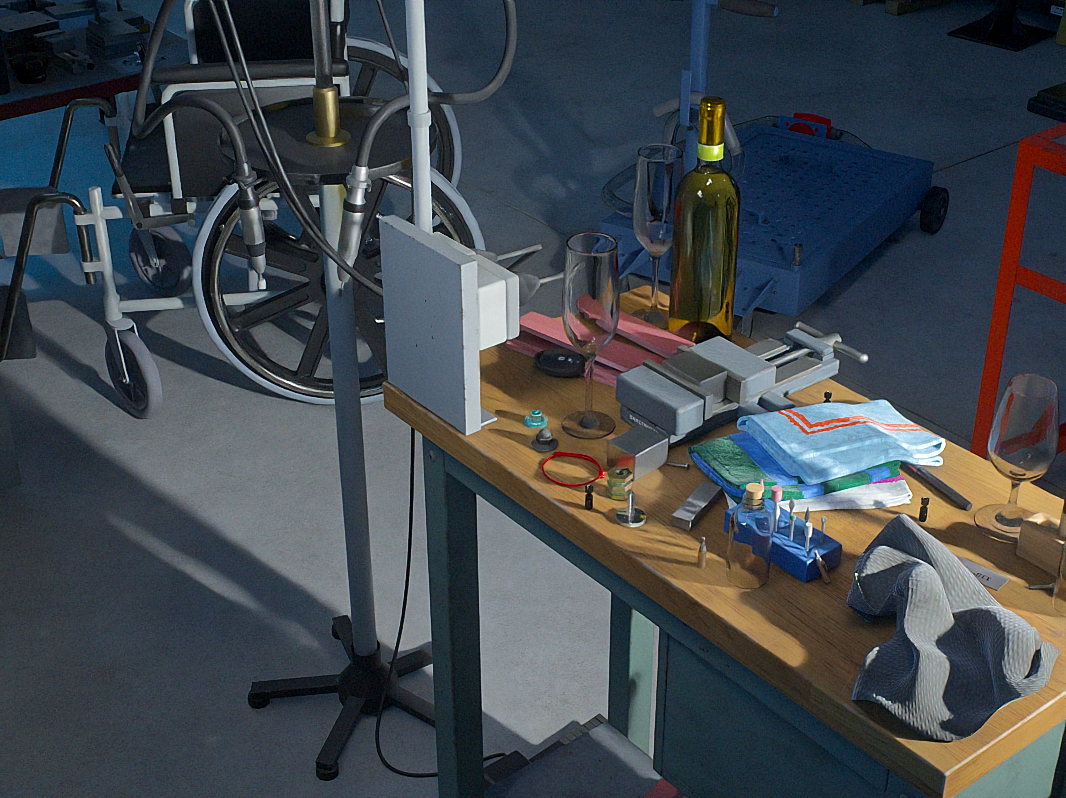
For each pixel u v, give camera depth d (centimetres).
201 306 325.7
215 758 248.6
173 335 370.9
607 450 162.0
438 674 197.6
